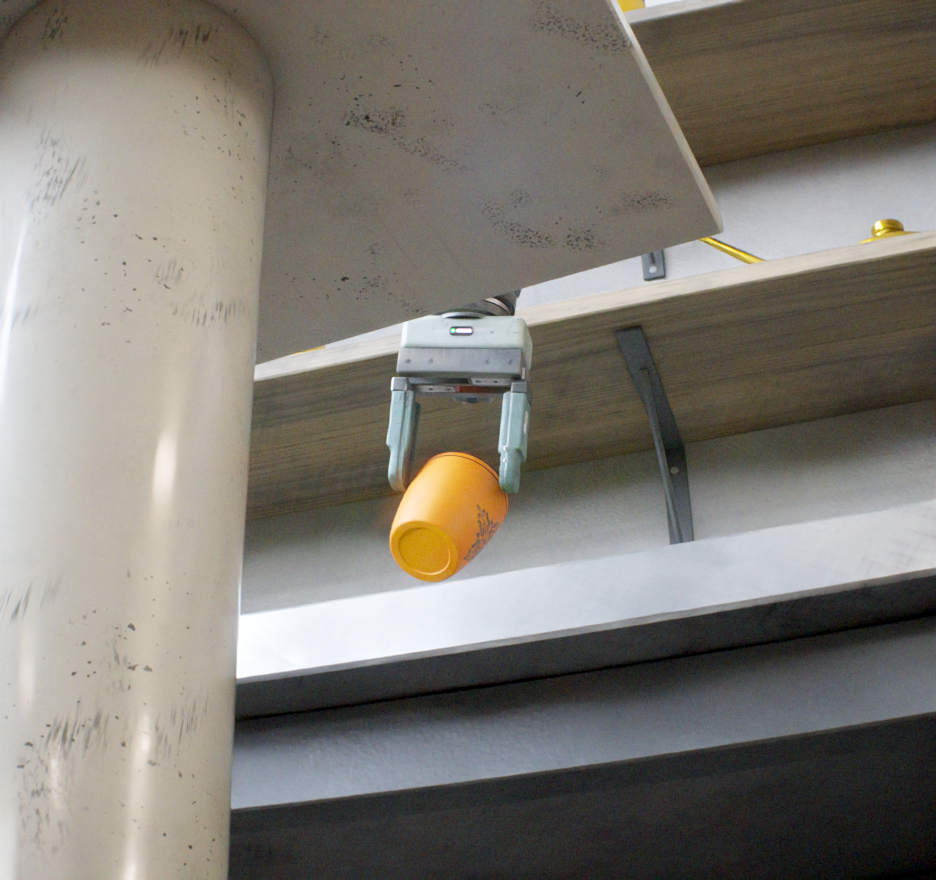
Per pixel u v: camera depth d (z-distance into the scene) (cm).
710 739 88.1
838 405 160.6
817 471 160.0
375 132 65.9
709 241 160.8
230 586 50.0
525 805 110.4
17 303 50.5
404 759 92.8
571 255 72.7
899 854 122.5
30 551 45.5
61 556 45.6
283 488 171.2
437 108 64.9
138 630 45.5
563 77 63.6
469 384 127.3
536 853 118.8
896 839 119.5
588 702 91.4
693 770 90.1
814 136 180.2
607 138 66.5
